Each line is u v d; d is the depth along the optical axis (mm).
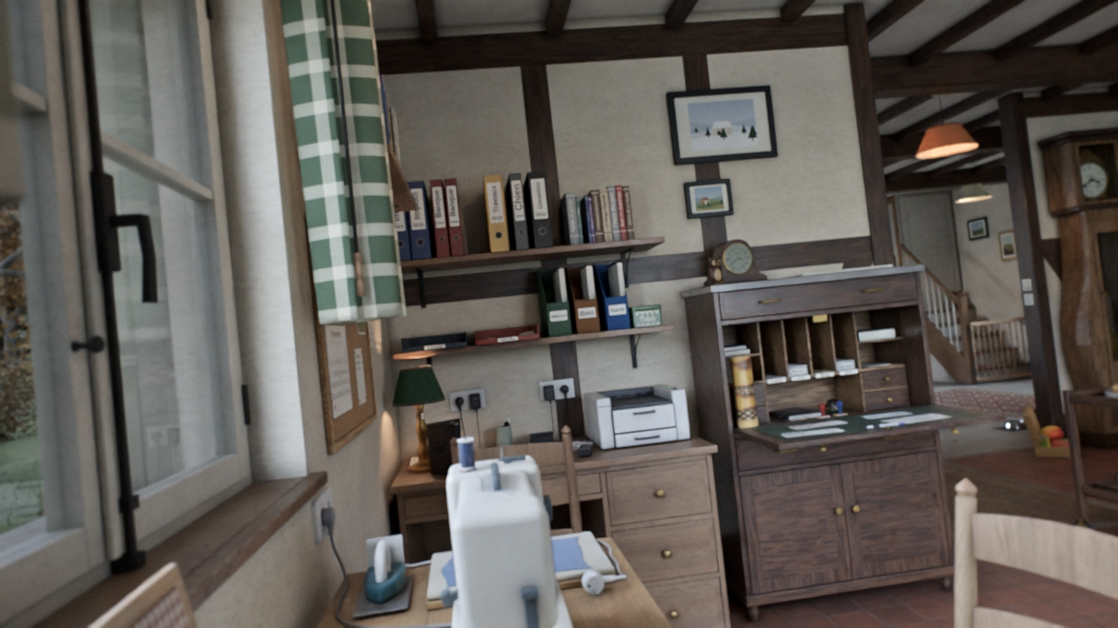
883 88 4332
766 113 3433
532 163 3315
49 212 868
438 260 2953
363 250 1598
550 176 3322
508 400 3260
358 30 1638
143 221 947
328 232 1560
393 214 1702
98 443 898
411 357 2925
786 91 3467
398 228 2933
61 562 803
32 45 873
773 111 3455
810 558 2945
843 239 3467
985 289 10060
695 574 2700
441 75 3286
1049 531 994
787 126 3460
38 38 875
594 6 3243
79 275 901
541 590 842
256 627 1115
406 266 2942
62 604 812
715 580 2707
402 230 2934
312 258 1572
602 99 3365
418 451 2836
